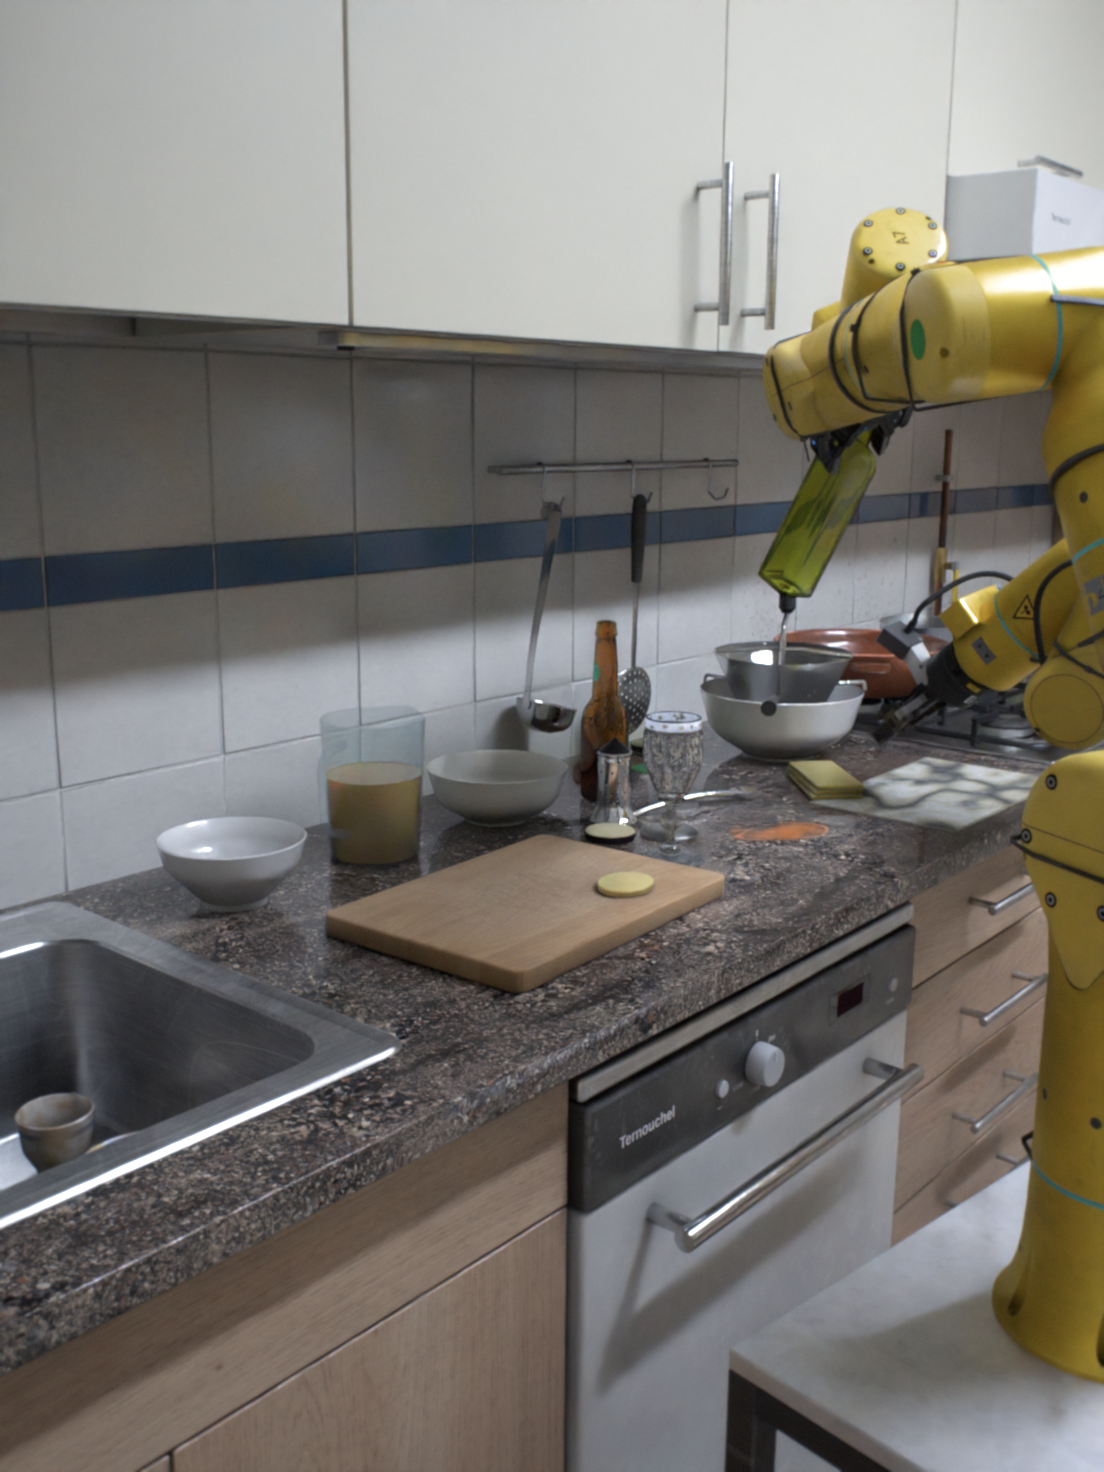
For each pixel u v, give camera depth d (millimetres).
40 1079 1319
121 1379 875
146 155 1041
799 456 2424
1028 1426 915
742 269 1635
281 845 1475
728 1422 1003
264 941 1325
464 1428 1148
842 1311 1035
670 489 2158
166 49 1040
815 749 2014
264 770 1642
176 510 1500
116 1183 904
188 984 1229
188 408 1492
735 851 1613
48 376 1367
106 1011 1318
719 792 1801
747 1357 983
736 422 2266
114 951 1300
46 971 1314
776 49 1623
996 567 3109
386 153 1212
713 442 2226
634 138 1456
